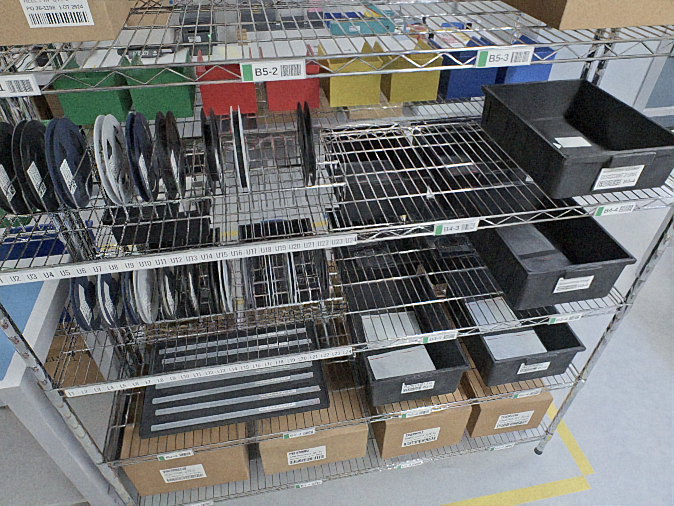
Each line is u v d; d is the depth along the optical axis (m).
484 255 1.379
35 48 2.616
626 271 2.649
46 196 0.911
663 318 2.378
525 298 1.215
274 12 3.078
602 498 1.703
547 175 1.010
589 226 1.329
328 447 1.569
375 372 1.491
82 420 1.615
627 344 2.248
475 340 1.506
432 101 3.546
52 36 0.719
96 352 1.557
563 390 2.050
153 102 1.275
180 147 0.991
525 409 1.639
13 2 0.681
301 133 0.985
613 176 0.992
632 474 1.771
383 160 1.827
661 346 2.240
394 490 1.719
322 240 0.913
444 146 1.875
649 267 1.183
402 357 1.517
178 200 0.967
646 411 1.974
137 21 2.817
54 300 1.224
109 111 1.268
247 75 0.684
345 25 3.024
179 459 1.437
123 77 1.324
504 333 1.646
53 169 0.856
